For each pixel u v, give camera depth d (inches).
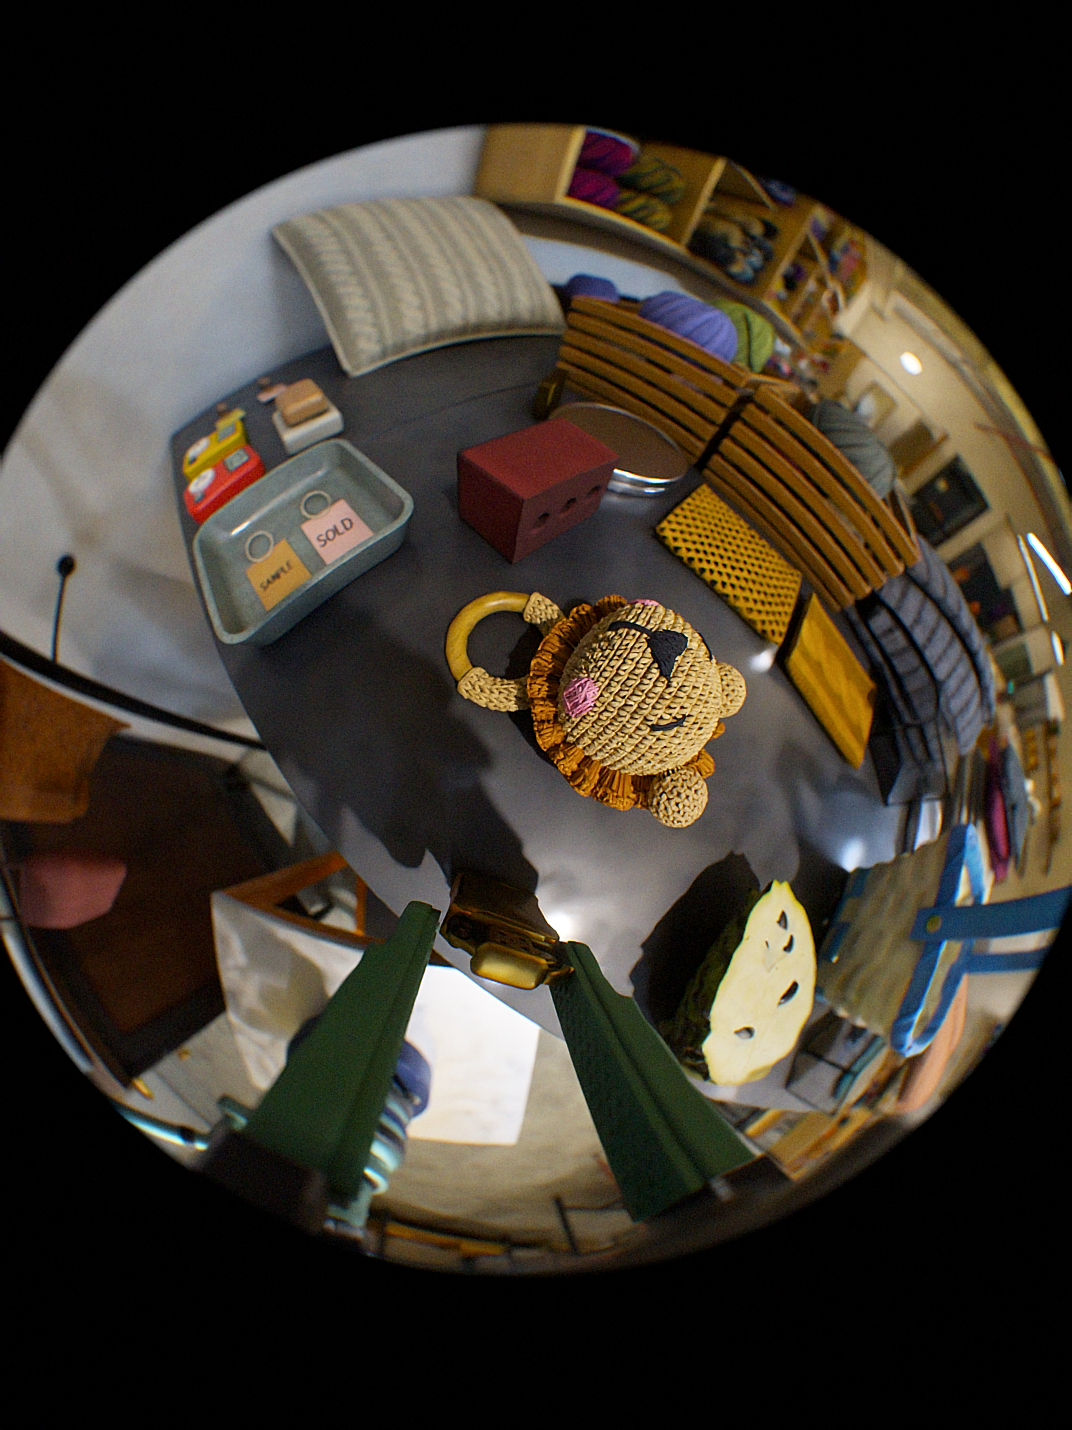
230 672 5.52
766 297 10.83
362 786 5.47
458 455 5.34
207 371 6.16
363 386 8.84
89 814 8.35
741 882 5.92
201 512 5.74
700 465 9.68
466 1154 21.28
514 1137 7.34
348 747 5.60
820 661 7.53
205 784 26.65
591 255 11.05
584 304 6.15
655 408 10.09
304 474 6.53
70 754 4.03
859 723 7.25
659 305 5.38
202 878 17.44
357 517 6.61
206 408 8.28
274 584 5.90
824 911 5.93
